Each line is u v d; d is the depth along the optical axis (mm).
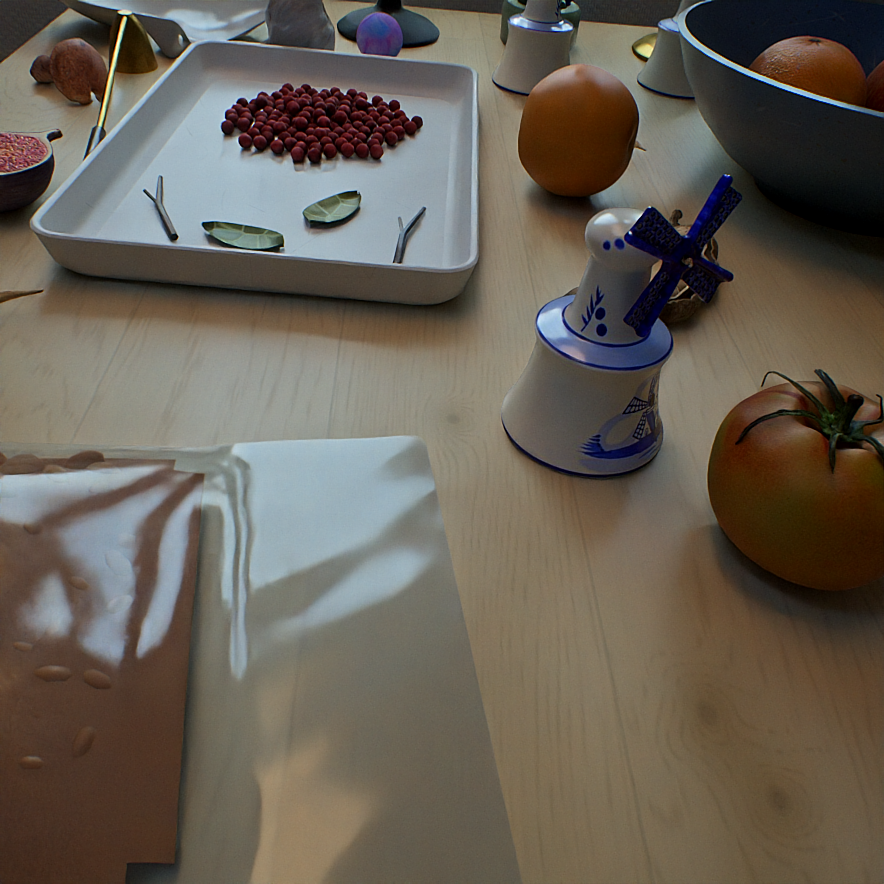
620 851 201
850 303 420
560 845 201
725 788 215
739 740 226
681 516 292
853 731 231
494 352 360
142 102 481
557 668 239
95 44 629
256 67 587
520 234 448
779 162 442
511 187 494
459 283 372
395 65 586
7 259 384
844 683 243
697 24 519
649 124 597
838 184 428
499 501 290
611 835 204
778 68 484
